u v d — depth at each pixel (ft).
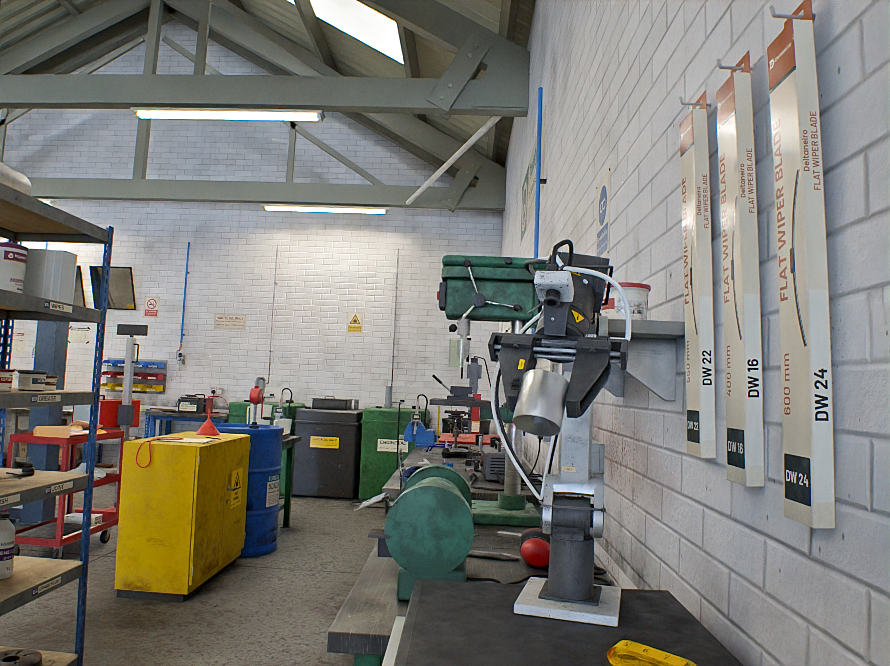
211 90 16.173
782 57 2.475
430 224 26.609
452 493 4.248
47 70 27.262
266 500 15.556
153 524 11.928
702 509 3.515
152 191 25.188
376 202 24.873
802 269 2.338
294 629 10.847
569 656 2.576
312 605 12.078
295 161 27.007
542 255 11.726
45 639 9.755
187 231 26.901
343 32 22.838
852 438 2.166
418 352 26.190
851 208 2.223
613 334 3.935
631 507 4.982
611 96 6.287
